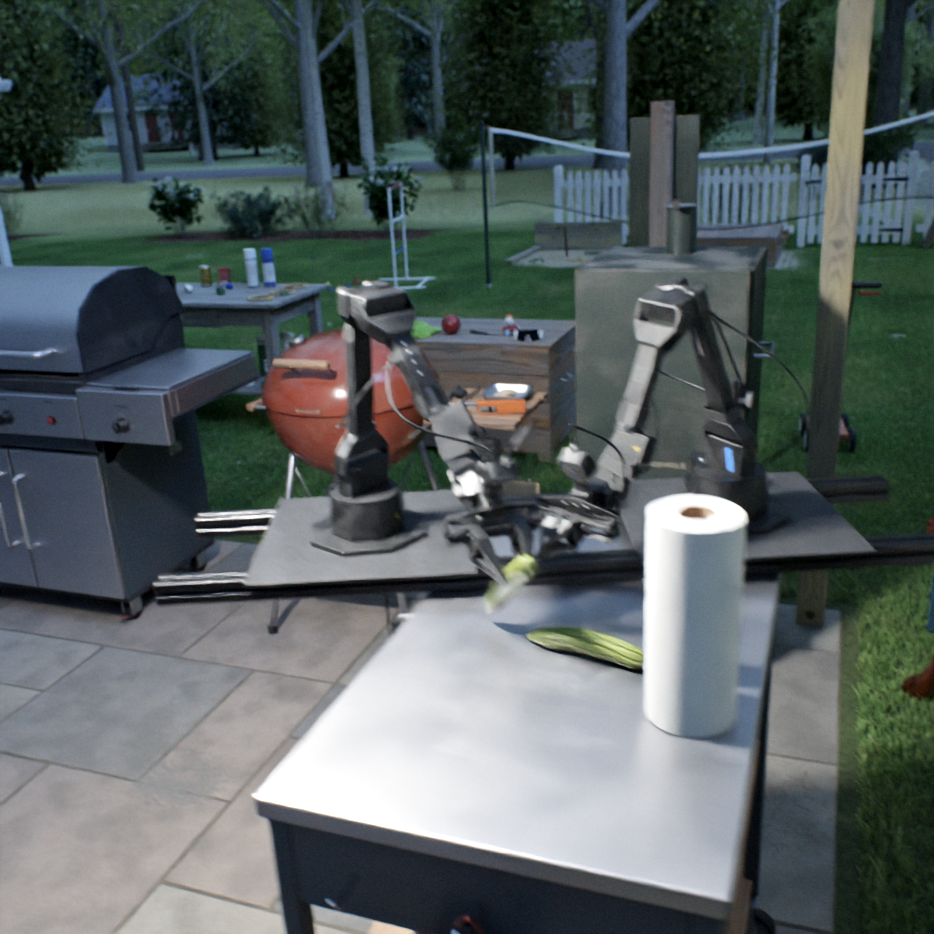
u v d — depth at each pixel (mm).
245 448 5341
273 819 1159
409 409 3068
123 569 3395
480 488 1462
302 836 1163
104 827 2478
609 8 15017
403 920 1152
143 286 3365
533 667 1397
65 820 2511
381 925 1483
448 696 1338
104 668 3220
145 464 3464
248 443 5374
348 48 28912
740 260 2651
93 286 3146
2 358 3148
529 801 1125
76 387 3148
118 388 3095
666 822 1081
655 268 2596
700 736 1220
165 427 3033
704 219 11855
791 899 2142
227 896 2235
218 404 6233
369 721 1292
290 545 1731
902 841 2279
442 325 4993
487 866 1065
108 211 22451
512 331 4930
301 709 2935
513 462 1409
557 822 1090
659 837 1059
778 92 40753
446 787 1156
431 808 1123
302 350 3101
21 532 3469
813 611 3225
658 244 4330
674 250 2811
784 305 8211
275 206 15649
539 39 29224
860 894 2142
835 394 2969
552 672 1382
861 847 2257
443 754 1217
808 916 2095
